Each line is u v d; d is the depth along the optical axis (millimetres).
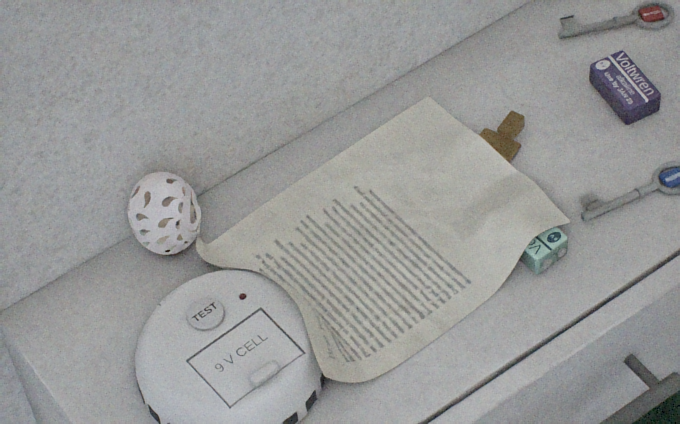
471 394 1021
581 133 1131
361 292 1066
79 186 1046
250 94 1088
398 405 1015
